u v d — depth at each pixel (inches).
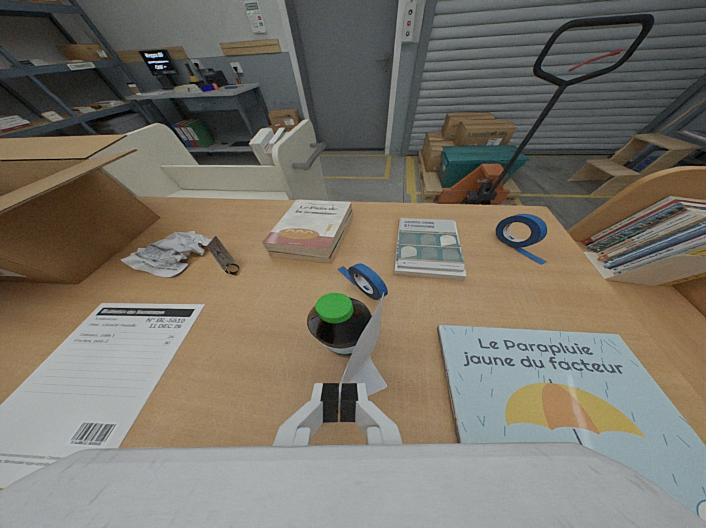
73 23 80.34
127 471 2.63
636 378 10.46
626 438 8.99
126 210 20.67
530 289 15.03
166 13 76.17
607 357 11.18
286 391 11.43
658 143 64.14
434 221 19.18
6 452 10.20
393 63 80.72
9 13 66.51
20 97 70.07
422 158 94.87
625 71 74.15
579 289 14.83
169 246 18.50
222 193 36.71
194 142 105.39
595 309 13.75
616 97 80.35
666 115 82.80
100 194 18.64
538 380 10.62
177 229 22.30
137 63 90.57
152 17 77.51
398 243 17.99
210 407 11.10
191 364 12.67
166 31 80.45
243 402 11.18
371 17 76.67
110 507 2.27
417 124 96.71
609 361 11.04
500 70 77.48
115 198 19.74
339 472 2.66
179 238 20.28
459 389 10.54
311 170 34.44
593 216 20.42
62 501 2.31
